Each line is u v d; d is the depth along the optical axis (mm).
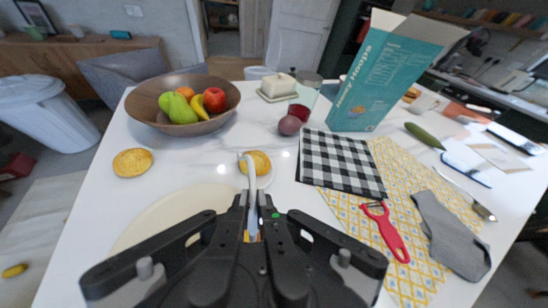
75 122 1179
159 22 1553
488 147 584
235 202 118
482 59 1613
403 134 546
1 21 1159
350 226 280
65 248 200
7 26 1189
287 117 397
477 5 1556
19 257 782
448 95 1593
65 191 1053
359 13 1733
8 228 857
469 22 1520
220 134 402
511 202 390
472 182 422
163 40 1679
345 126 471
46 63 1205
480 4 1537
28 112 939
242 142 394
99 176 277
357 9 1727
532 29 1243
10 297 683
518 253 1235
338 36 2056
